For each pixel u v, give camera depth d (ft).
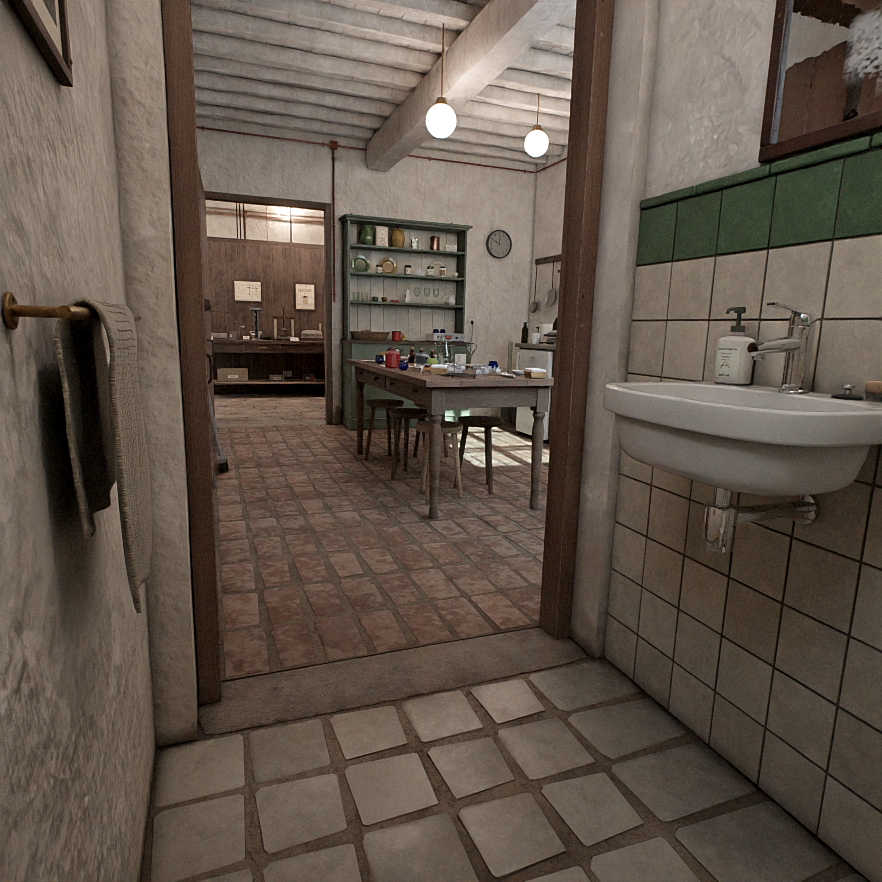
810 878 3.746
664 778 4.545
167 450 4.374
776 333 4.161
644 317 5.418
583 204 5.729
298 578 7.995
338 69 13.968
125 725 3.329
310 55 13.702
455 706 5.350
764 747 4.395
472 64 11.696
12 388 1.691
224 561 8.487
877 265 3.516
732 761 4.679
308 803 4.219
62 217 2.378
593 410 6.042
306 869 3.706
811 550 3.979
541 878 3.688
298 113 16.811
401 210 20.107
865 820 3.715
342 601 7.359
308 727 5.019
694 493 4.934
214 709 5.224
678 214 4.977
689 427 3.205
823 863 3.845
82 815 2.280
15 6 1.823
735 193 4.431
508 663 6.064
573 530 6.367
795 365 3.703
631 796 4.373
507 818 4.133
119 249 3.895
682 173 4.969
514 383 10.444
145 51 3.893
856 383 3.655
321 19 11.616
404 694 5.511
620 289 5.560
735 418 2.968
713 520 3.694
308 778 4.454
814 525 3.955
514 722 5.166
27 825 1.660
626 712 5.326
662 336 5.210
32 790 1.714
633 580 5.718
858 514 3.680
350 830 4.015
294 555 8.776
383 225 19.707
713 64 4.623
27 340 1.850
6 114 1.746
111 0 3.782
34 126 2.035
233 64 14.143
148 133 3.979
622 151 5.468
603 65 5.537
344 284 19.634
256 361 28.773
